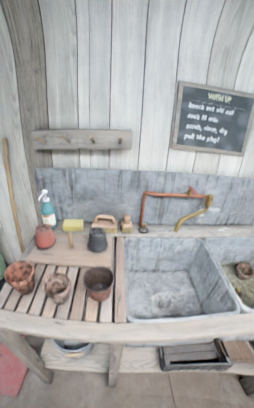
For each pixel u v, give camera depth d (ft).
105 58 1.932
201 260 2.577
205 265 2.432
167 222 3.005
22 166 2.677
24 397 2.566
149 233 2.807
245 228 2.935
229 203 2.798
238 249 2.815
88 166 2.673
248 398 2.677
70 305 1.685
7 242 3.514
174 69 1.969
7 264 3.889
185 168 2.651
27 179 2.788
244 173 2.645
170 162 2.613
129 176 2.611
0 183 2.827
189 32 1.744
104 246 2.248
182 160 2.591
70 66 1.979
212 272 2.209
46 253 2.251
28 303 1.618
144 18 1.695
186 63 1.919
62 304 1.656
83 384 2.710
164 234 2.789
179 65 1.938
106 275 1.839
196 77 1.998
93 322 1.503
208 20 1.690
